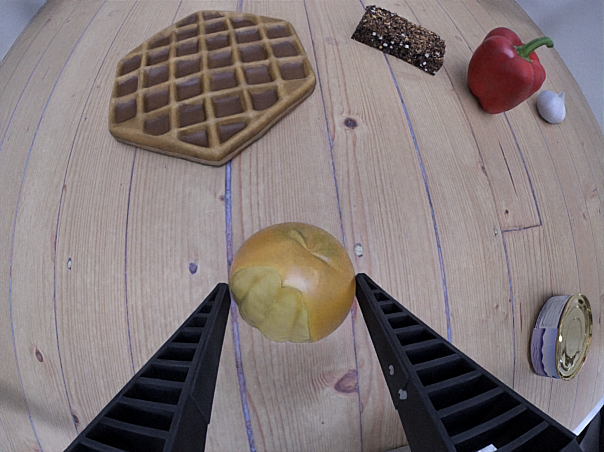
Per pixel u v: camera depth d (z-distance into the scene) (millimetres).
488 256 192
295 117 203
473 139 223
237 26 211
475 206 203
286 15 240
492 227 200
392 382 81
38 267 145
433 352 83
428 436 52
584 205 234
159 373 77
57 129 177
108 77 197
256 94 189
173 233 169
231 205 179
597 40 236
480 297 182
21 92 183
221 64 195
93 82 194
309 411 148
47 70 194
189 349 85
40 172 165
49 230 155
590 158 269
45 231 154
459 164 212
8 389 104
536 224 209
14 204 153
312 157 195
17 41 208
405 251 185
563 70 344
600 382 169
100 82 195
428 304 176
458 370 73
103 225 163
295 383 153
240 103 186
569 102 302
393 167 201
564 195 229
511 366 169
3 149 163
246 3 242
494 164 219
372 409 152
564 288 196
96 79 195
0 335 118
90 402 126
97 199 167
